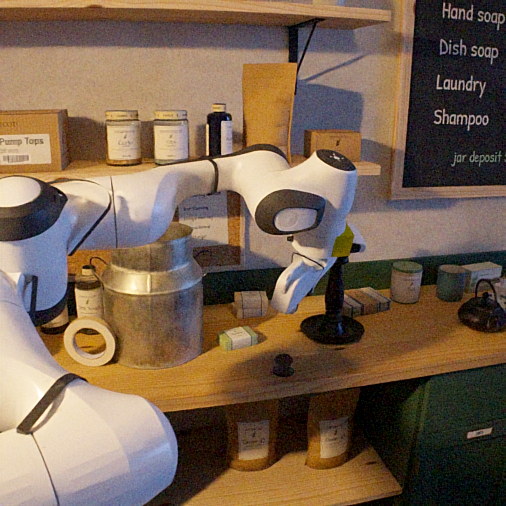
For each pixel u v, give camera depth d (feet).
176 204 2.655
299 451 4.720
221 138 3.822
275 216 2.582
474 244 5.342
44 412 1.430
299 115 4.490
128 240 2.398
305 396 5.255
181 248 3.587
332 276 4.088
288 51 4.306
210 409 5.024
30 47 3.815
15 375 1.501
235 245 4.654
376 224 4.983
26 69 3.854
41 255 2.013
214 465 4.522
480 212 5.246
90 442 1.359
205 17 3.736
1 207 1.869
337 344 4.044
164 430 1.493
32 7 3.120
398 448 4.289
